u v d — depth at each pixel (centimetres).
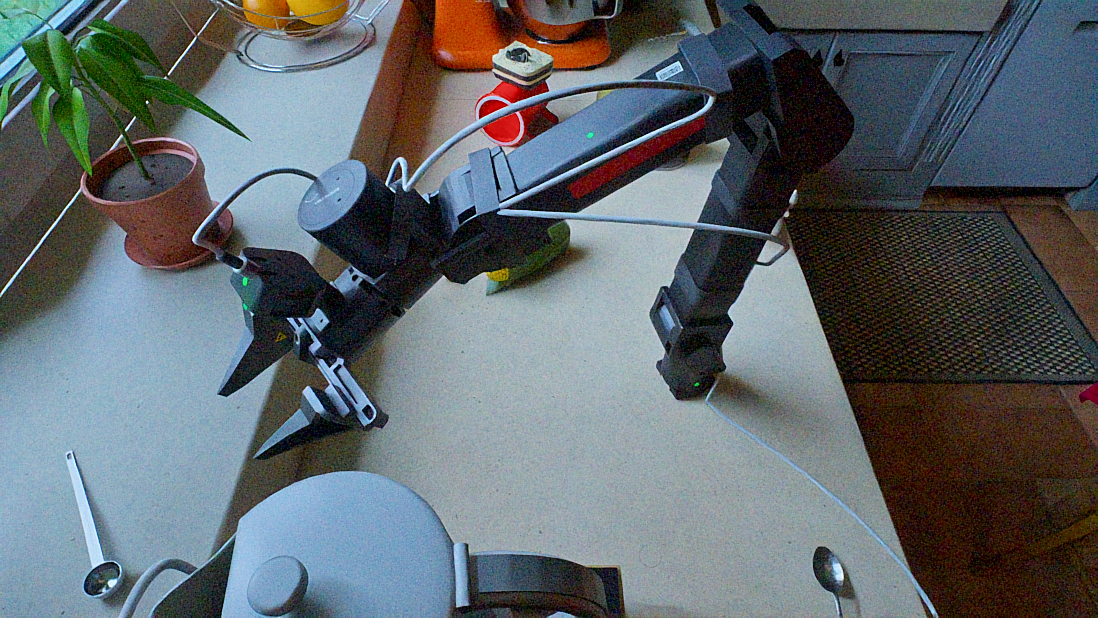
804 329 80.3
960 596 144.9
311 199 43.4
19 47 73.3
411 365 75.6
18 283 67.1
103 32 52.7
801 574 60.5
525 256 47.6
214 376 59.9
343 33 104.3
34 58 49.2
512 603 28.9
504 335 78.8
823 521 64.0
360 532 28.9
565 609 31.2
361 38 103.3
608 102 44.1
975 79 194.2
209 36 102.8
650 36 130.6
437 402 72.3
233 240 71.9
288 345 52.4
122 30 54.9
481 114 102.6
